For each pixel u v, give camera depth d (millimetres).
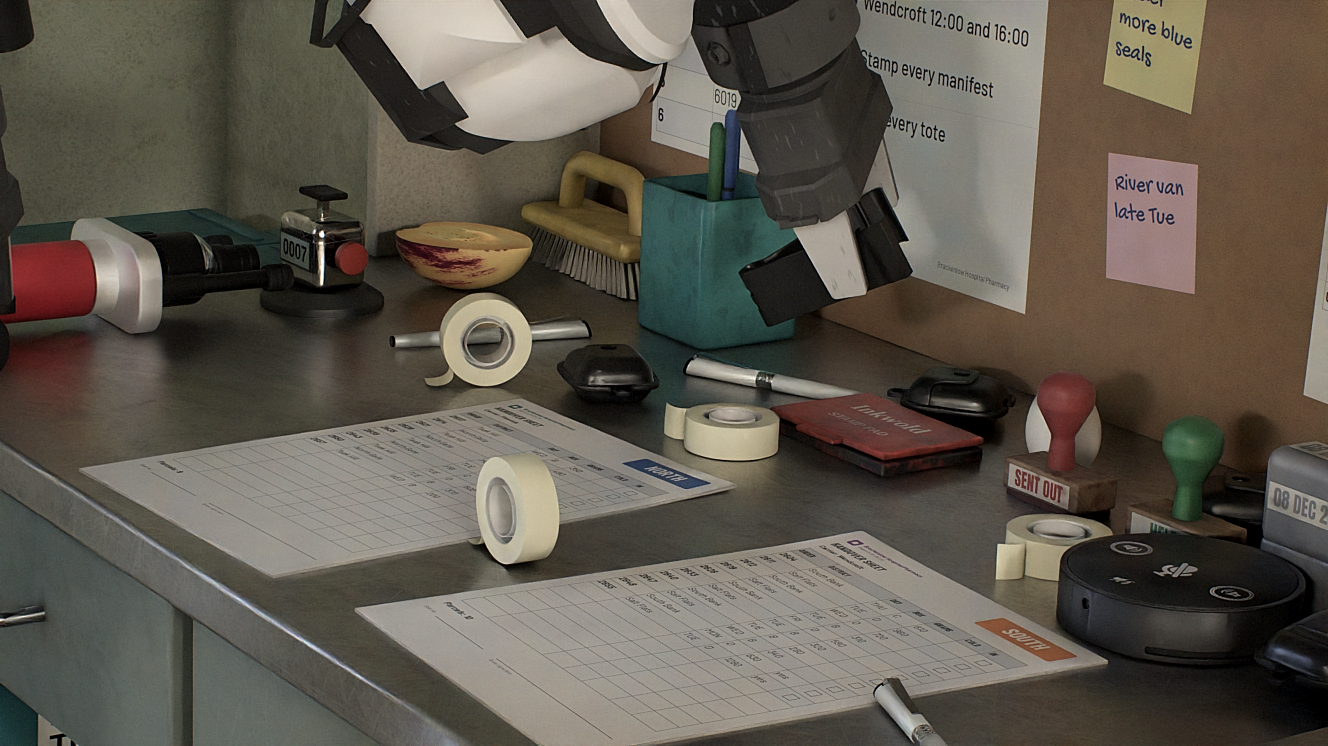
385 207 2234
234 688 1577
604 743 1351
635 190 2160
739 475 1754
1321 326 1734
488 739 1355
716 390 1928
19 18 1726
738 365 1942
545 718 1377
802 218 1671
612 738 1357
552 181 2310
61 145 2816
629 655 1460
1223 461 1812
